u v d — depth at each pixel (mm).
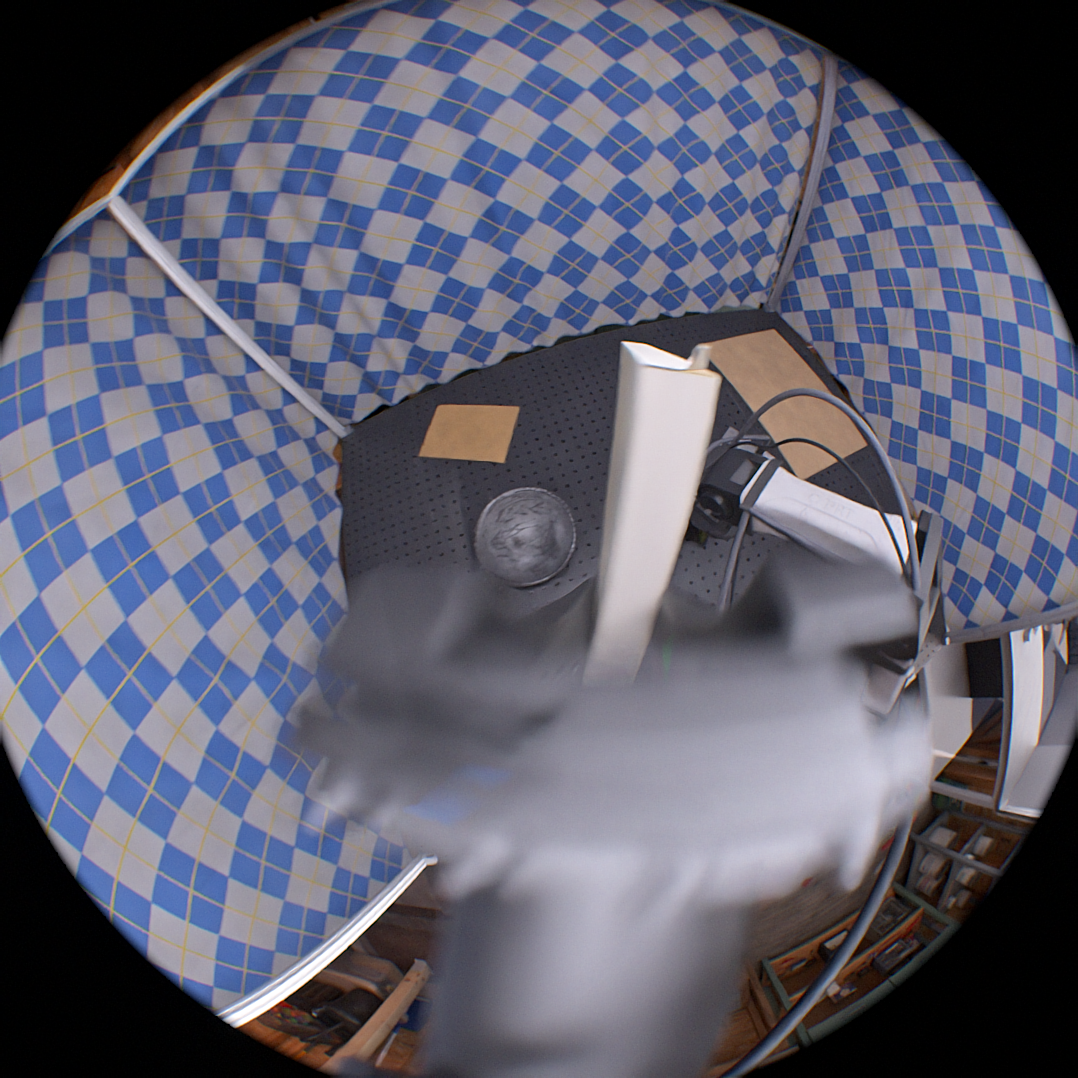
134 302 157
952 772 545
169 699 206
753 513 286
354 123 173
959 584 361
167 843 100
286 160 178
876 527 198
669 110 219
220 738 264
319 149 190
